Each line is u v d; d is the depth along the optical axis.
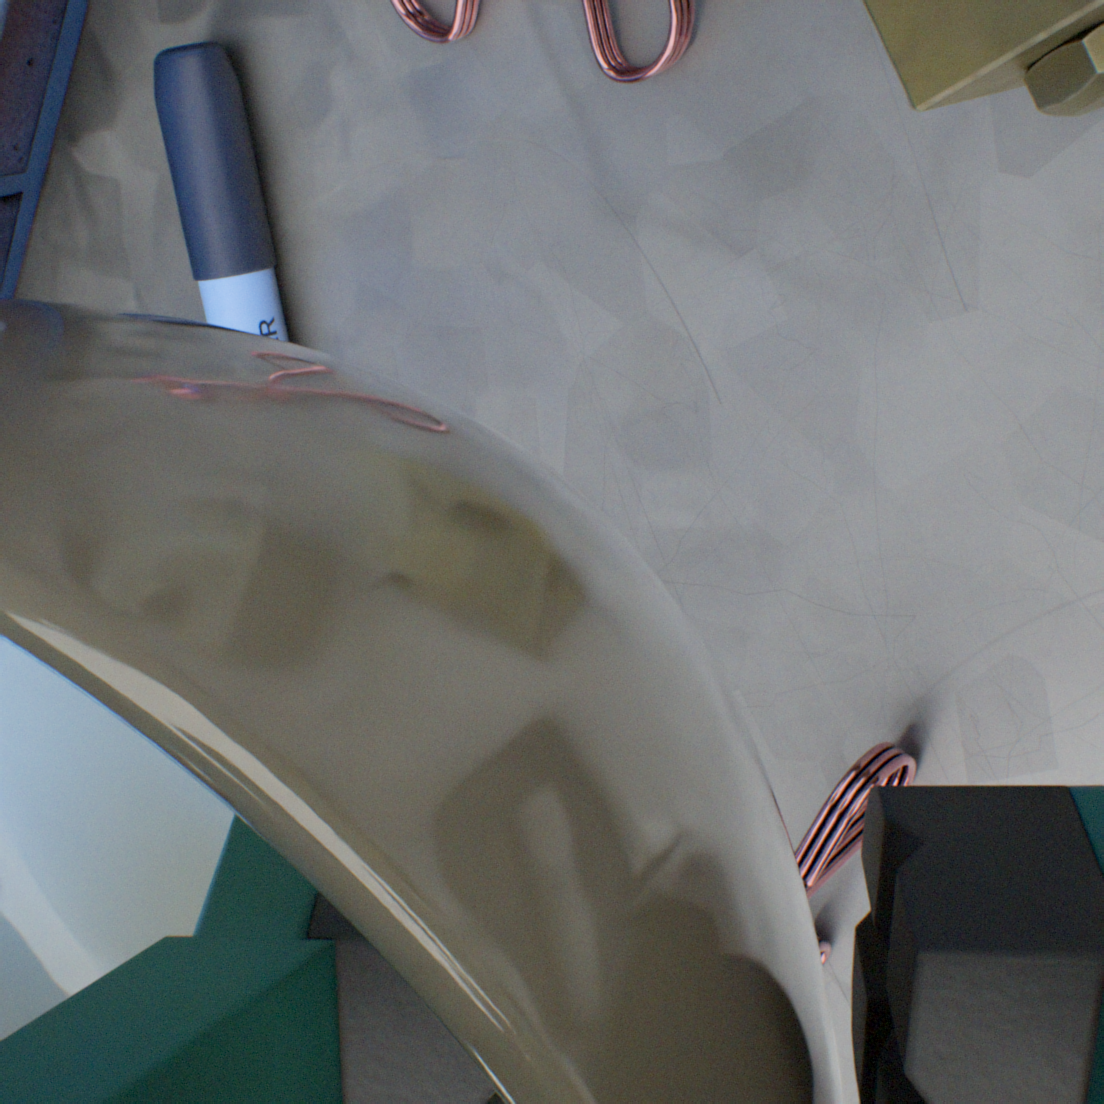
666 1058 0.082
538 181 0.397
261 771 0.073
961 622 0.363
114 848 0.165
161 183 0.470
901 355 0.355
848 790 0.361
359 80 0.420
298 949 0.084
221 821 0.159
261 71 0.438
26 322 0.101
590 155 0.387
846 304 0.360
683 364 0.387
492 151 0.402
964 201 0.339
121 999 0.080
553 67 0.386
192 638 0.077
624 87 0.377
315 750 0.076
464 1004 0.074
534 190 0.398
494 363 0.419
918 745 0.378
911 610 0.370
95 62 0.473
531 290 0.406
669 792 0.096
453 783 0.080
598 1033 0.078
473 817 0.080
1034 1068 0.087
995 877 0.090
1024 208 0.332
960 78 0.278
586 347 0.401
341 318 0.444
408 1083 0.089
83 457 0.085
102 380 0.094
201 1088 0.079
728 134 0.365
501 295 0.412
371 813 0.075
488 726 0.085
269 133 0.442
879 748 0.367
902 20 0.281
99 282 0.496
